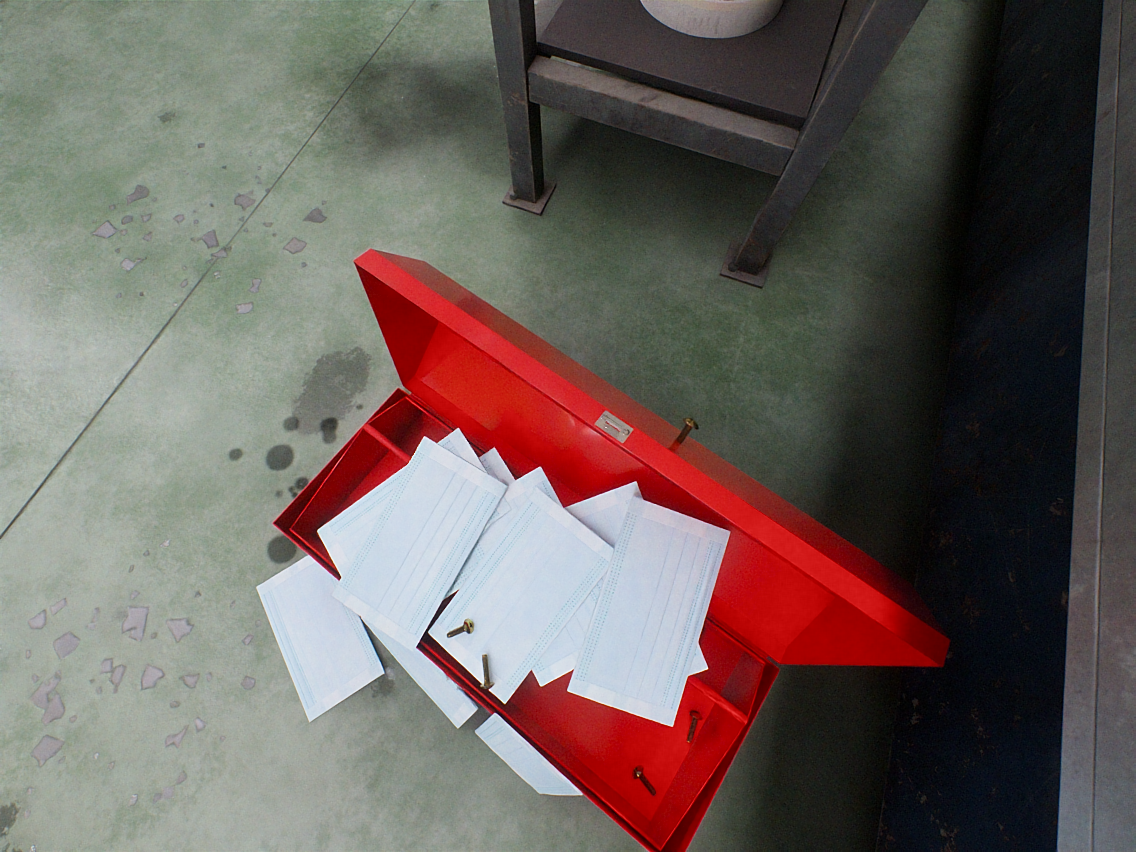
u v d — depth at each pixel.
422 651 0.442
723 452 0.658
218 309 0.725
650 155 0.831
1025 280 0.589
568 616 0.425
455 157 0.826
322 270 0.749
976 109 0.872
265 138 0.836
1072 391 0.468
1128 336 0.179
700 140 0.581
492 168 0.819
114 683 0.560
